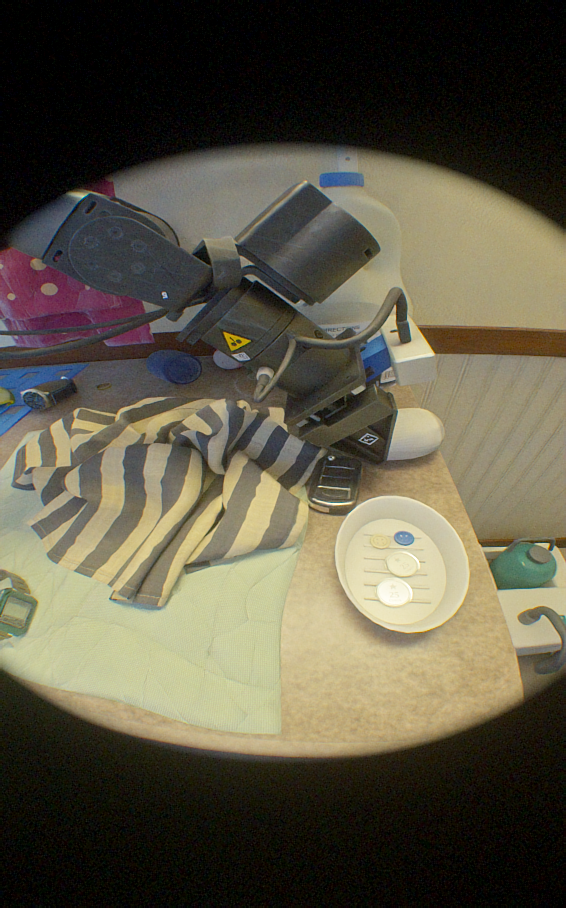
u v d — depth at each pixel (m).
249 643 0.199
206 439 0.300
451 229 0.407
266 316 0.209
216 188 0.384
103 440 0.335
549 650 0.738
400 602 0.210
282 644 0.199
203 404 0.424
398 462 0.332
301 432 0.260
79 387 0.519
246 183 0.378
